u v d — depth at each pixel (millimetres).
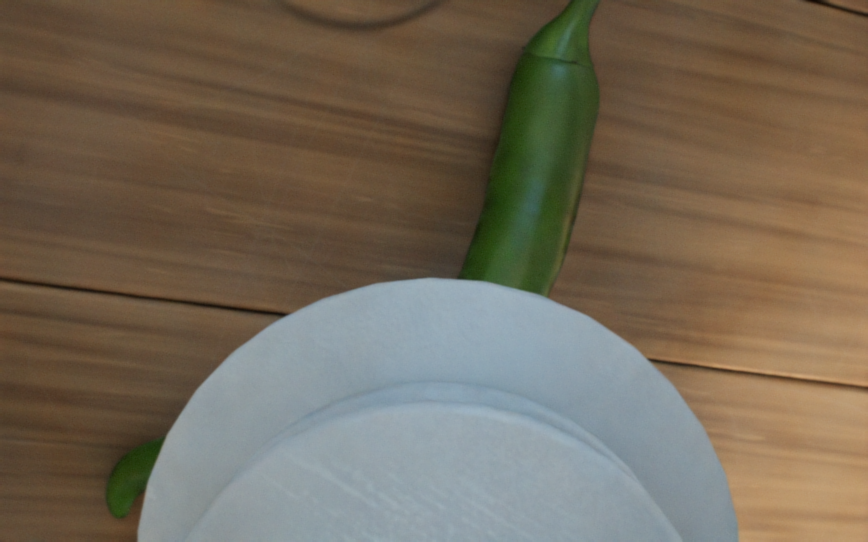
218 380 85
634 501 73
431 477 72
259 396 84
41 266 236
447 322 83
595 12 257
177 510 86
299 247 251
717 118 274
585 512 72
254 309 253
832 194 291
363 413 72
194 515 86
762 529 314
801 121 282
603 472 72
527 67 243
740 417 302
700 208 280
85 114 230
